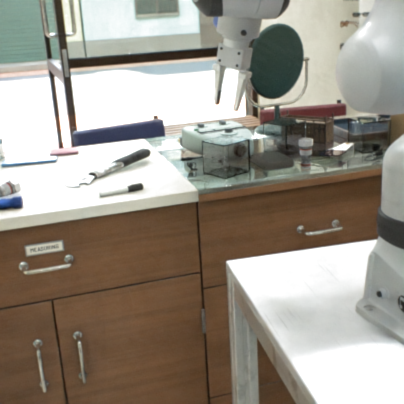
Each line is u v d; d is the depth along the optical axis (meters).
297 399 0.740
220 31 1.215
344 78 0.722
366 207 1.433
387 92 0.700
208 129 1.556
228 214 1.326
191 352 1.398
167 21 14.414
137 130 2.395
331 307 0.865
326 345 0.773
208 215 1.312
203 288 1.364
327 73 4.693
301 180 1.341
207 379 1.445
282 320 0.837
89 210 1.212
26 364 1.280
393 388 0.683
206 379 1.432
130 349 1.346
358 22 4.476
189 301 1.358
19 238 1.199
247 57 1.247
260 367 1.470
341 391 0.682
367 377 0.704
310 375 0.714
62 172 1.464
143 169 1.452
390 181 0.792
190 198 1.272
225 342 1.419
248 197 1.329
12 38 13.451
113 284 1.289
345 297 0.891
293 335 0.799
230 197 1.300
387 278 0.811
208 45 14.840
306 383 0.699
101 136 2.329
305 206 1.380
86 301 1.281
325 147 2.586
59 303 1.264
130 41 14.243
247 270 0.996
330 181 1.365
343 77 0.724
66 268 1.247
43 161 1.552
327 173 1.378
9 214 1.185
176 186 1.306
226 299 1.386
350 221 1.430
